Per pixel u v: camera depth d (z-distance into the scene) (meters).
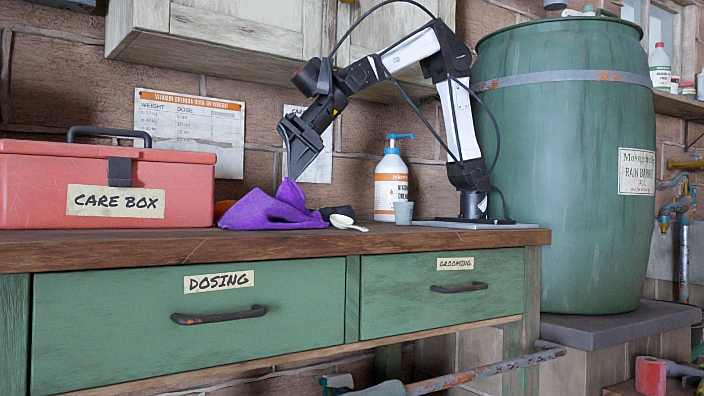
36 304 0.623
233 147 1.337
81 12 1.132
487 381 1.441
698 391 1.178
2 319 0.605
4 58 1.055
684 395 1.216
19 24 1.069
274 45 1.107
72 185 0.838
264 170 1.396
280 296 0.813
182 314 0.724
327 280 0.864
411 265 0.972
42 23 1.097
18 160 0.800
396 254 0.951
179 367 0.722
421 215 1.729
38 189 0.814
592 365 1.228
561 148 1.346
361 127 1.584
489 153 1.464
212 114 1.304
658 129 2.688
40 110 1.097
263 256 0.775
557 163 1.348
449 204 1.805
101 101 1.164
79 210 0.843
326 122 1.059
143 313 0.694
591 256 1.345
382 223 1.331
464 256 1.055
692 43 2.960
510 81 1.427
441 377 0.924
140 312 0.692
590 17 1.374
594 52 1.359
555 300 1.374
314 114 1.048
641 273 1.417
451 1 1.417
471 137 1.202
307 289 0.841
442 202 1.785
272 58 1.133
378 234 0.902
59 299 0.637
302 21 1.155
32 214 0.810
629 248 1.368
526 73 1.400
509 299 1.139
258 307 0.771
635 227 1.365
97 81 1.159
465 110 1.197
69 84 1.127
